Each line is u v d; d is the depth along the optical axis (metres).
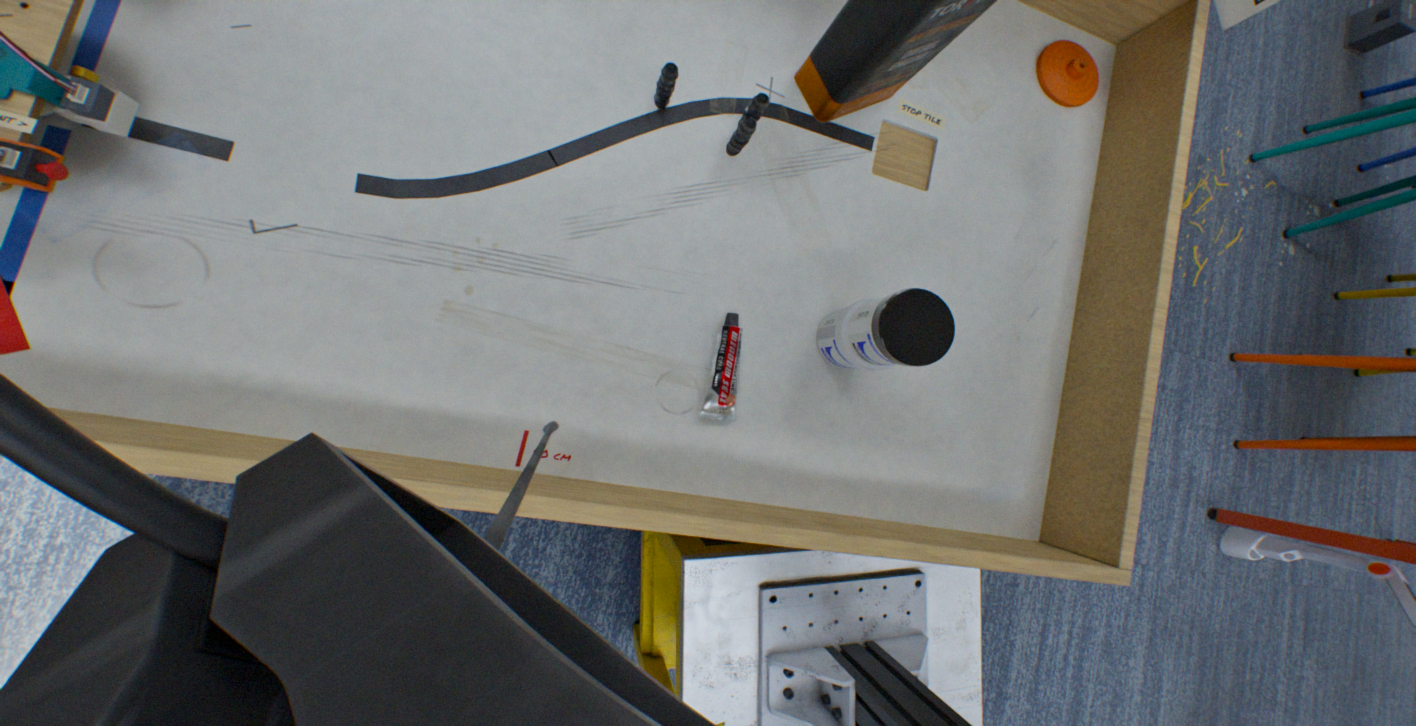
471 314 0.469
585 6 0.508
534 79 0.492
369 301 0.448
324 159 0.444
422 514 0.070
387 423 0.448
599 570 0.987
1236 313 1.468
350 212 0.447
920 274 0.594
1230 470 1.436
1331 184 1.602
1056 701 1.250
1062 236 0.651
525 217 0.485
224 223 0.423
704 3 0.540
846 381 0.564
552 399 0.484
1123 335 0.585
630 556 1.003
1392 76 1.707
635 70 0.518
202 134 0.422
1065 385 0.638
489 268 0.474
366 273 0.448
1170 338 1.398
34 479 0.780
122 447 0.325
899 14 0.415
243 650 0.051
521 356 0.478
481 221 0.474
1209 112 1.475
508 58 0.487
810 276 0.558
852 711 0.515
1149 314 0.563
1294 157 1.562
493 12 0.485
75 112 0.368
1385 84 1.696
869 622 0.599
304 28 0.444
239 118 0.429
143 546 0.054
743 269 0.539
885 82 0.526
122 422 0.384
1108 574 0.526
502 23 0.487
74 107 0.362
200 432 0.397
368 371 0.446
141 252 0.408
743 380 0.533
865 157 0.582
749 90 0.549
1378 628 1.570
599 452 0.493
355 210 0.448
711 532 0.421
